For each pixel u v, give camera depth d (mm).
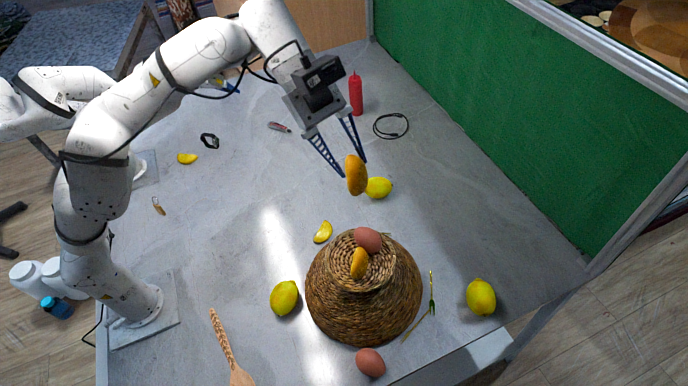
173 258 1197
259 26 586
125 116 625
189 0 3234
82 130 585
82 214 660
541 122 1078
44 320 2047
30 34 2472
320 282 992
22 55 2306
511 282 1074
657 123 779
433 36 1437
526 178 1232
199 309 1085
